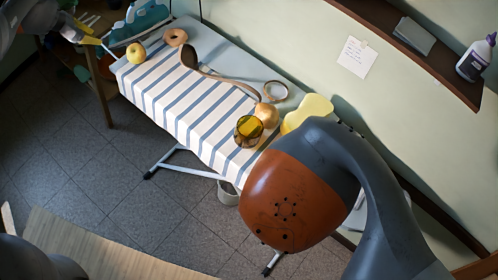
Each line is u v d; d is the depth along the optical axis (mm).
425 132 1011
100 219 1683
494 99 756
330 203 368
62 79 2050
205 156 1075
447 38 754
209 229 1772
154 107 1075
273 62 1242
